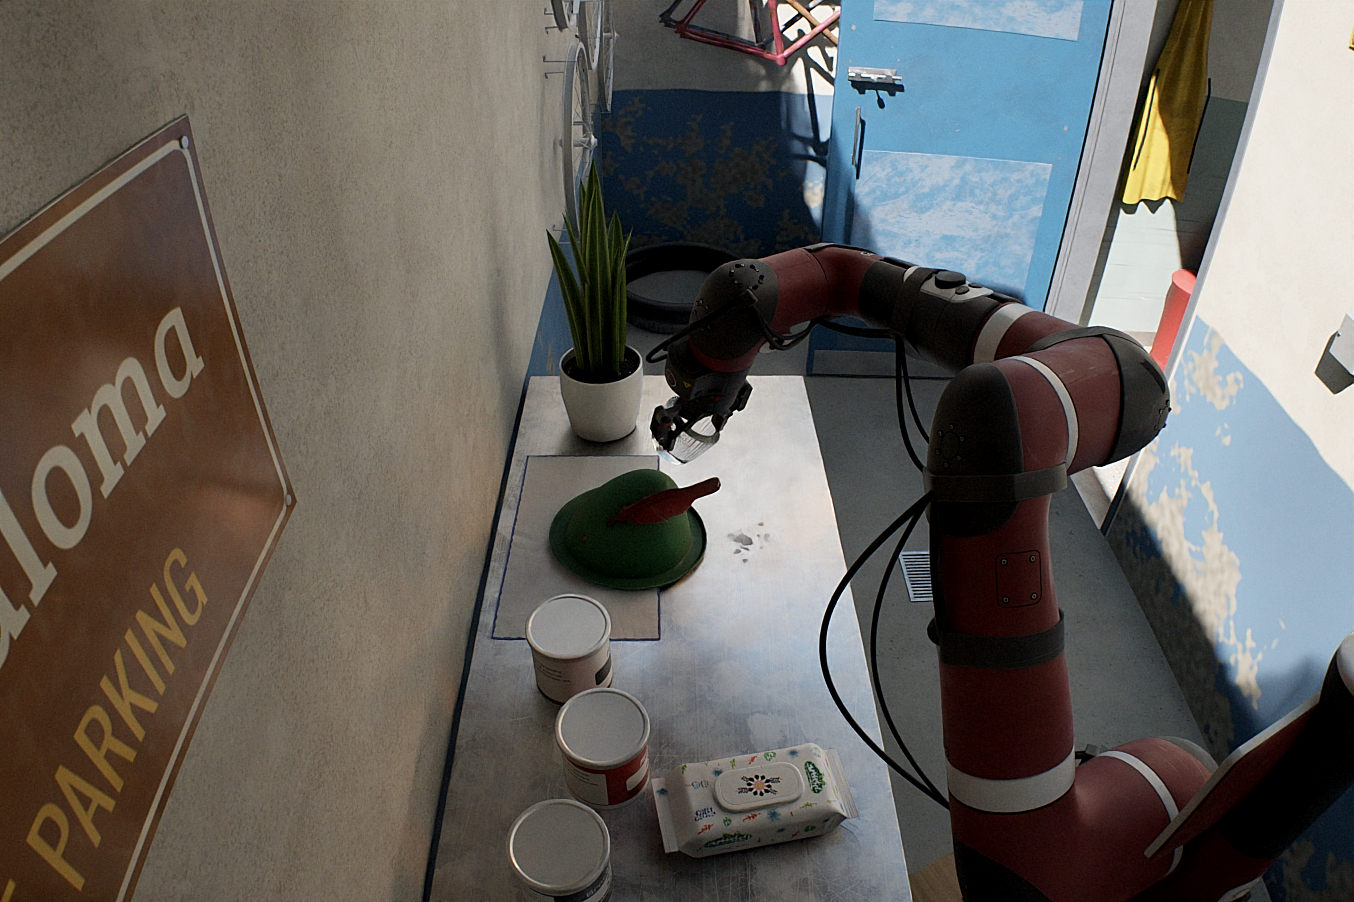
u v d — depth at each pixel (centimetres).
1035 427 57.0
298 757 59.1
